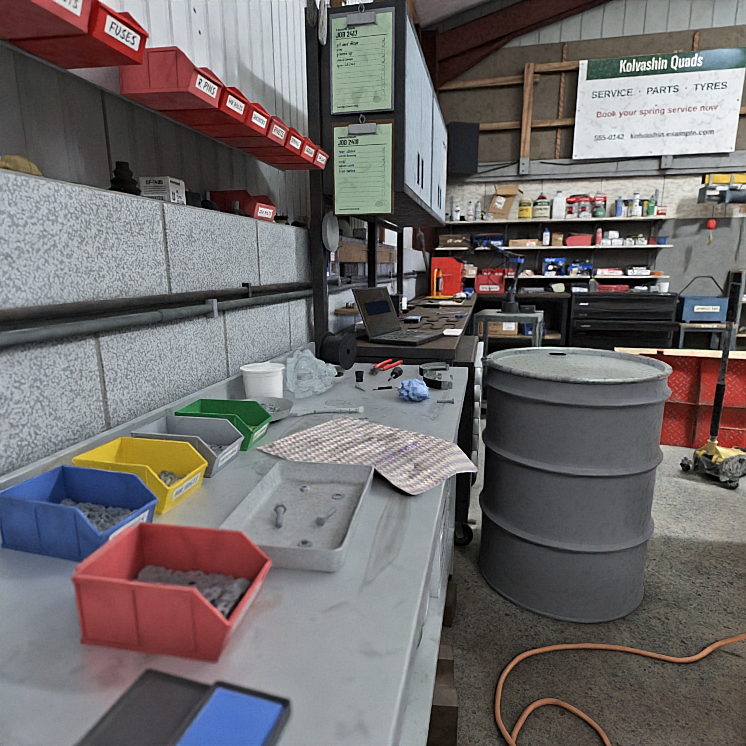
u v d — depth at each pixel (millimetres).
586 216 5177
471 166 5263
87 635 487
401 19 1668
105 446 823
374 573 599
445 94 5486
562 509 1657
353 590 568
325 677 448
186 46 1439
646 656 1572
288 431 1113
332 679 446
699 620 1730
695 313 5022
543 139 5367
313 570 602
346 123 1770
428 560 627
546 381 1603
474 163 5265
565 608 1724
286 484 834
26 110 962
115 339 942
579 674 1505
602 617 1725
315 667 459
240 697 411
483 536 1984
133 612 469
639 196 5287
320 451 986
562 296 5069
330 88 1752
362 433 1091
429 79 2318
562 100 5235
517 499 1747
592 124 5133
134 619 471
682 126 4965
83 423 874
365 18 1674
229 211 1545
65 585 579
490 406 1856
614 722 1347
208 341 1257
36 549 642
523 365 1876
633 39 5001
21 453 759
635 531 1694
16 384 746
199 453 865
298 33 2238
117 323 914
